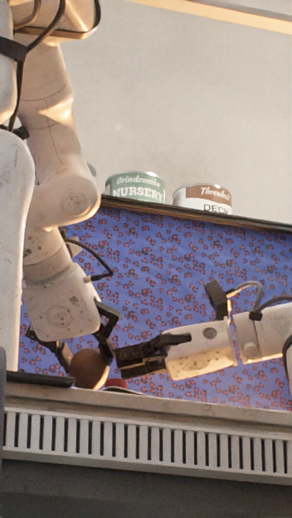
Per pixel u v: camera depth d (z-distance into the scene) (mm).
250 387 2948
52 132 1938
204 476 1399
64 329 1977
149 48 4183
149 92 4119
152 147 4045
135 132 4044
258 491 1430
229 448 1397
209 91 4203
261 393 2951
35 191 1875
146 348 1981
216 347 1967
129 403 1422
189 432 1386
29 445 1327
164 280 2981
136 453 1361
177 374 2022
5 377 1312
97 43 4119
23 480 1350
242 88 4255
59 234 1934
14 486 1344
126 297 2934
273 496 1433
